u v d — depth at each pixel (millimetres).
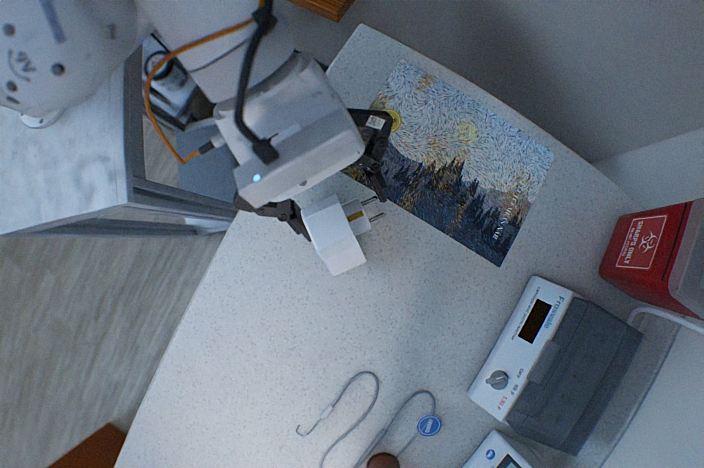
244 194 231
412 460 392
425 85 409
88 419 1254
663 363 335
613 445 333
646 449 288
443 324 399
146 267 1279
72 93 146
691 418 257
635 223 356
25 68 121
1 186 398
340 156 238
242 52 194
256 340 399
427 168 405
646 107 508
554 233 402
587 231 402
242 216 404
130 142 418
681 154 480
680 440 254
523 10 503
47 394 1257
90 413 1255
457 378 396
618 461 313
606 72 507
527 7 492
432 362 397
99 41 142
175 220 1286
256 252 402
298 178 240
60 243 1283
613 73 497
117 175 398
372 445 387
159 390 396
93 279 1278
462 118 407
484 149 406
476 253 402
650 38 383
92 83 153
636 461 290
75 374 1262
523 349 356
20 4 102
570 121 706
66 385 1259
